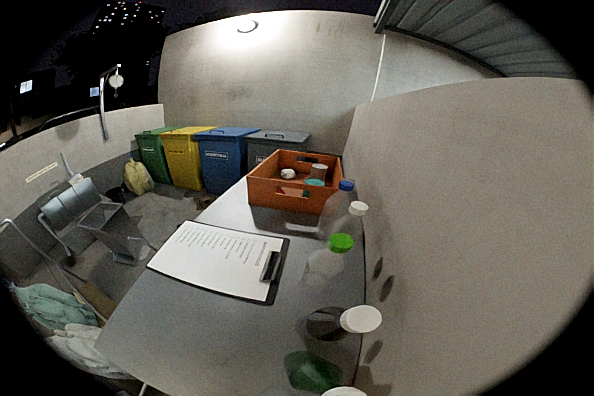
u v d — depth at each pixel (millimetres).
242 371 114
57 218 510
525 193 68
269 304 270
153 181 1925
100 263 696
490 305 56
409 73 1069
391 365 87
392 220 345
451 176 186
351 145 1306
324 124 1646
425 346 80
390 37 813
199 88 1507
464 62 730
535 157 56
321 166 731
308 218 548
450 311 95
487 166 120
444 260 153
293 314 256
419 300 153
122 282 654
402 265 240
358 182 784
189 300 243
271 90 1472
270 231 475
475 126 134
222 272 325
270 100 1552
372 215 483
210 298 261
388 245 322
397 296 205
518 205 75
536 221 52
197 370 90
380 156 537
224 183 1682
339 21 777
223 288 287
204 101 1625
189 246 373
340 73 1241
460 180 166
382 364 101
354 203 291
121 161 1429
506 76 533
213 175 1638
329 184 775
